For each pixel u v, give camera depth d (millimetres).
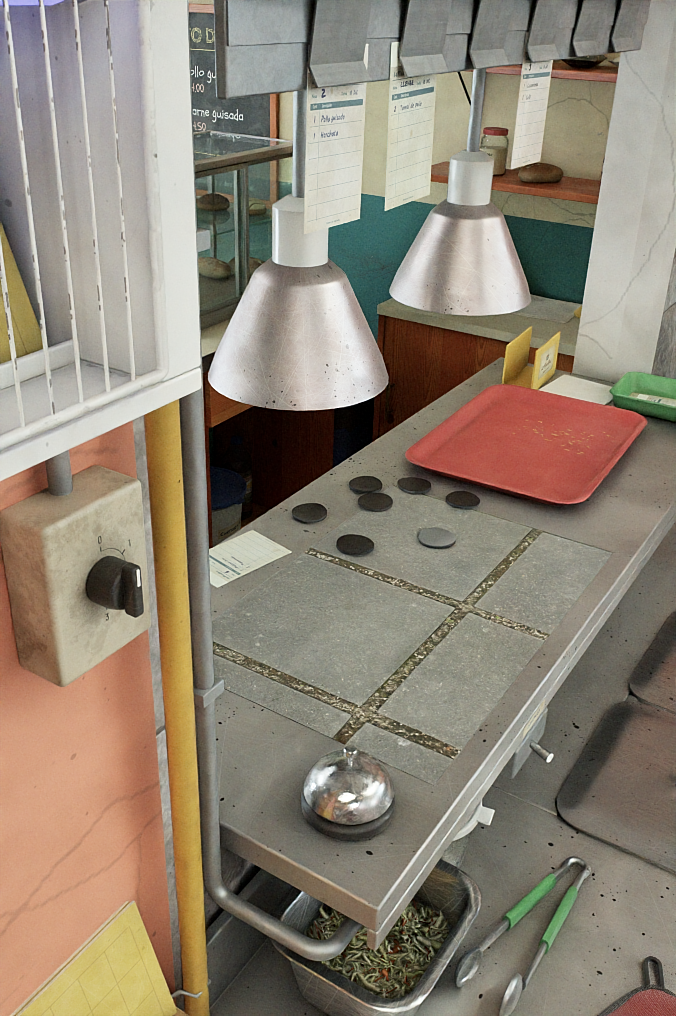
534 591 1208
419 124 807
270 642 1101
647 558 1372
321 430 3127
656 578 1624
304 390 811
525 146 1004
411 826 868
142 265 442
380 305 3026
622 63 1644
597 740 1262
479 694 1030
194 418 649
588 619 1161
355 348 829
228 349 840
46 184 455
